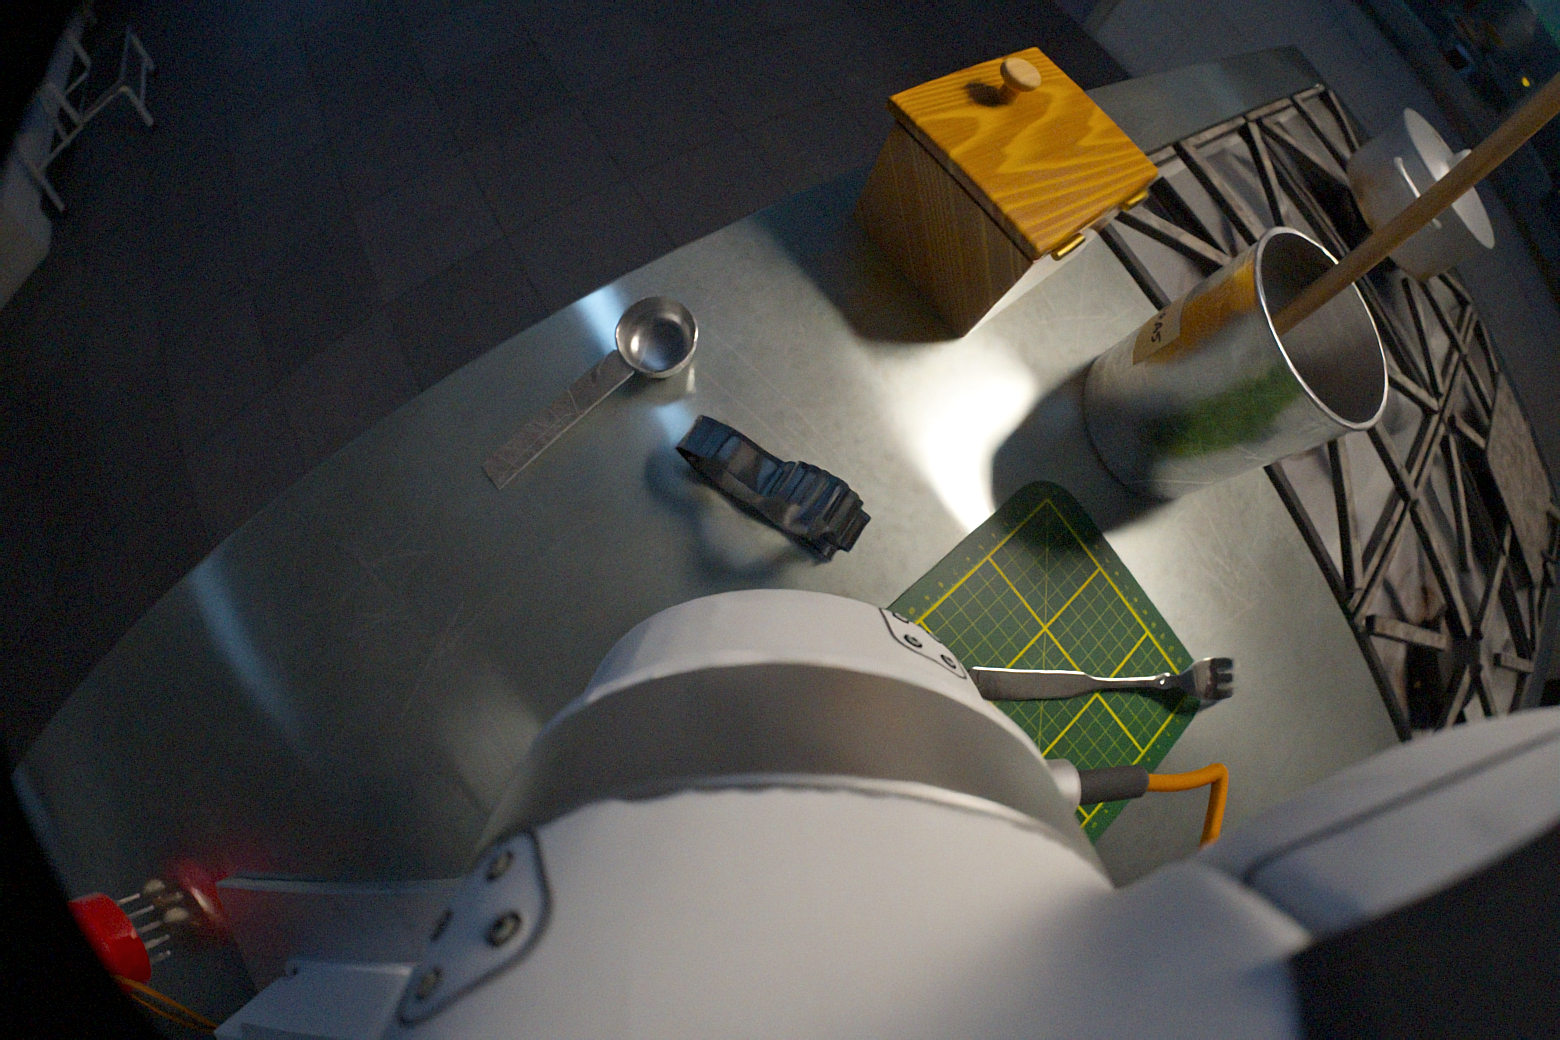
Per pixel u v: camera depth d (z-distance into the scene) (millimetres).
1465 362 598
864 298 362
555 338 306
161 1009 105
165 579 788
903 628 114
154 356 866
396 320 1097
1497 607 603
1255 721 366
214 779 186
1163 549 377
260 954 154
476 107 1266
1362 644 416
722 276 341
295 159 1086
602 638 277
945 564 331
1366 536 471
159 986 113
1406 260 559
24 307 664
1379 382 271
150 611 194
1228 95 572
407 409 274
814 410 336
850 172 386
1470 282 1405
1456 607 461
